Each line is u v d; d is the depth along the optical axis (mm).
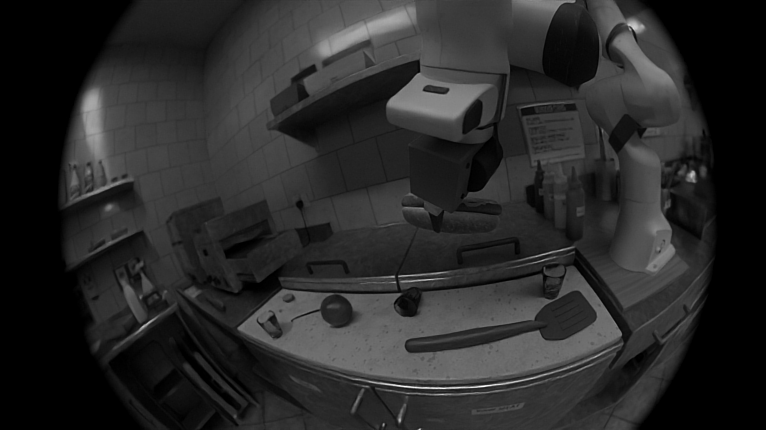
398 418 233
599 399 237
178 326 741
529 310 284
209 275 653
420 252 567
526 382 176
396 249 632
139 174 640
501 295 354
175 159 954
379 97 745
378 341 335
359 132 865
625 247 211
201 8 540
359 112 838
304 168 1000
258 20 812
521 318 276
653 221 144
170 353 575
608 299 196
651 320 83
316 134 922
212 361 641
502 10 86
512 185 738
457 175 172
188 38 735
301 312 474
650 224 150
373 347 322
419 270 475
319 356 315
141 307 385
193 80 1005
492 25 96
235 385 692
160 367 432
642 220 167
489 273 406
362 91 633
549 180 534
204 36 864
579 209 376
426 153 181
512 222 563
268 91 940
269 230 855
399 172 865
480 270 411
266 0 747
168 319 683
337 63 543
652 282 124
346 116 860
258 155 1079
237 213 687
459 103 123
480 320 314
